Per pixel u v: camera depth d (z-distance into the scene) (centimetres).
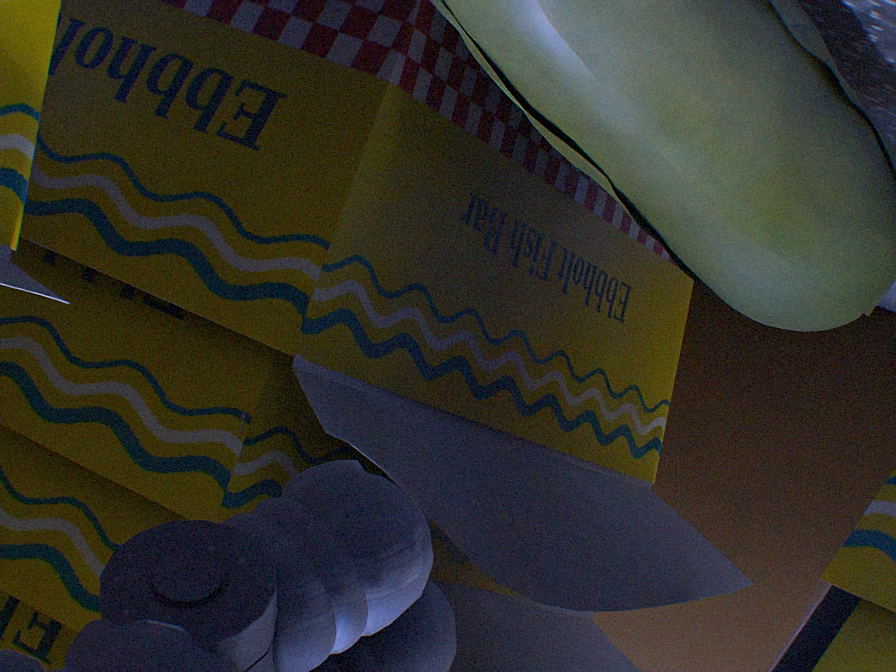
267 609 14.0
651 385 56.4
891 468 62.6
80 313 42.6
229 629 13.8
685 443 65.9
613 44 22.3
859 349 63.8
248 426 40.4
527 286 48.3
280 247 40.7
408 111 42.0
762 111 24.9
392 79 41.2
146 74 43.2
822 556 63.0
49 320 42.8
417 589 15.0
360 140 40.9
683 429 66.1
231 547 14.4
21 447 42.8
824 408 64.0
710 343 66.2
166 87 42.9
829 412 63.9
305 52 42.0
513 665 50.4
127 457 41.1
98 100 43.5
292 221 40.8
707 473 65.4
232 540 14.4
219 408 40.8
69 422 41.8
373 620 14.9
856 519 62.8
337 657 15.9
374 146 41.1
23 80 33.9
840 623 40.2
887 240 29.8
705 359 66.2
